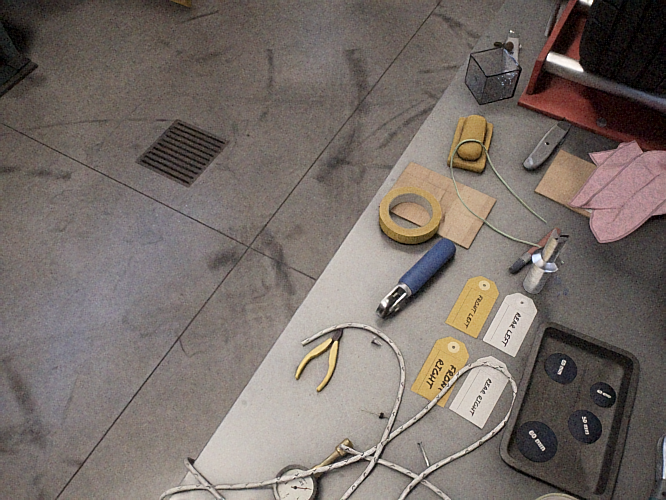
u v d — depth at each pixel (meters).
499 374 0.878
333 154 2.306
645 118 1.155
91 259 2.056
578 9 1.267
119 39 2.744
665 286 0.956
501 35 1.324
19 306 1.957
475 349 0.902
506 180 1.087
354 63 2.605
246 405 0.861
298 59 2.629
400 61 2.607
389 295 0.921
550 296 0.950
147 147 2.349
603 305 0.939
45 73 2.623
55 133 2.407
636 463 0.801
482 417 0.842
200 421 1.731
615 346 0.867
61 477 1.645
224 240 2.090
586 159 1.112
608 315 0.929
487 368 0.884
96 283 2.001
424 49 2.651
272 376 0.885
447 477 0.798
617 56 0.906
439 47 2.657
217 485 0.792
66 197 2.215
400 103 2.458
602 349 0.871
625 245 1.002
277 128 2.391
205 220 2.140
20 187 2.249
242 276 2.006
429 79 2.538
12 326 1.915
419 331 0.921
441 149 1.133
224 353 1.850
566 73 1.136
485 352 0.899
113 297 1.970
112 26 2.803
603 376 0.870
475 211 1.043
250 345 1.864
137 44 2.719
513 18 1.359
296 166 2.275
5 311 1.947
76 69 2.631
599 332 0.913
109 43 2.729
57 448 1.691
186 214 2.157
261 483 0.772
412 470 0.805
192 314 1.929
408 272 0.946
